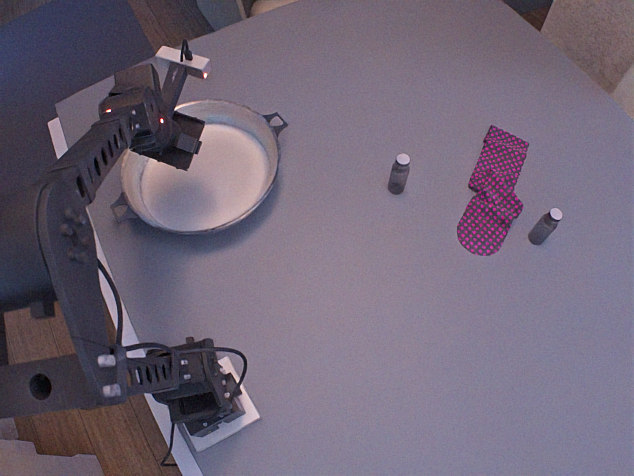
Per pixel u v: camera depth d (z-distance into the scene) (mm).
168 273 840
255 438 710
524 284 832
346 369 764
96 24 2456
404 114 1016
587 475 669
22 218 219
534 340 783
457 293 825
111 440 1457
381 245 869
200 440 694
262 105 1026
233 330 793
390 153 966
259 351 777
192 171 936
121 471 1409
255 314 807
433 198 916
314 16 1176
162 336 786
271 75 1071
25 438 1438
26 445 1376
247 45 1122
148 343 394
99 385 241
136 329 791
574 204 914
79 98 1048
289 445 706
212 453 698
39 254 218
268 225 887
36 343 1606
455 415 726
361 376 758
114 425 1481
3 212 221
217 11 1962
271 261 853
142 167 929
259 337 788
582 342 779
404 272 844
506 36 1156
